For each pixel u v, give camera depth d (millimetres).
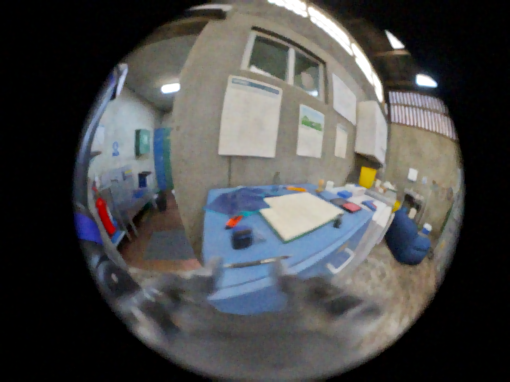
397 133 1762
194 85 300
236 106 428
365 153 886
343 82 620
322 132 698
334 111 689
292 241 247
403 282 377
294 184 739
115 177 586
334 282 51
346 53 470
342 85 617
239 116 453
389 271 649
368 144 813
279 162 641
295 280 61
